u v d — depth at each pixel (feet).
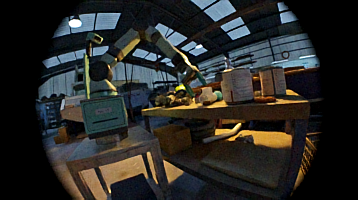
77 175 0.990
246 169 1.183
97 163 1.178
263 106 0.842
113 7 13.010
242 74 1.111
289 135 1.891
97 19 13.876
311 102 3.133
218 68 36.449
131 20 18.532
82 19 11.854
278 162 1.099
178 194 2.555
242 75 1.112
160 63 20.559
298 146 0.634
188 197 2.403
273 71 1.155
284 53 21.002
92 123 1.386
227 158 1.539
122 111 1.655
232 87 1.181
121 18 16.752
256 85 4.238
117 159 1.335
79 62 24.982
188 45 29.810
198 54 35.021
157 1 14.674
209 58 36.691
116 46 1.726
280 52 21.731
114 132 1.579
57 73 21.496
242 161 1.362
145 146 1.573
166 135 2.235
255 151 1.509
